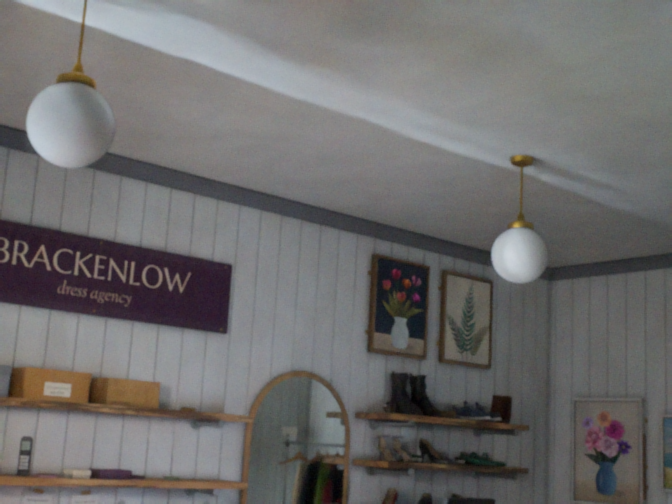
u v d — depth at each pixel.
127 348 4.558
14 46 3.338
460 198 5.001
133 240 4.643
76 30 3.174
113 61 3.422
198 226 4.896
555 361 6.614
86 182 4.515
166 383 4.673
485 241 5.981
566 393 6.500
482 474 5.982
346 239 5.548
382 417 5.263
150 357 4.632
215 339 4.886
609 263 6.357
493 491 6.130
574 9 2.822
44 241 4.323
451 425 5.783
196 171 4.779
